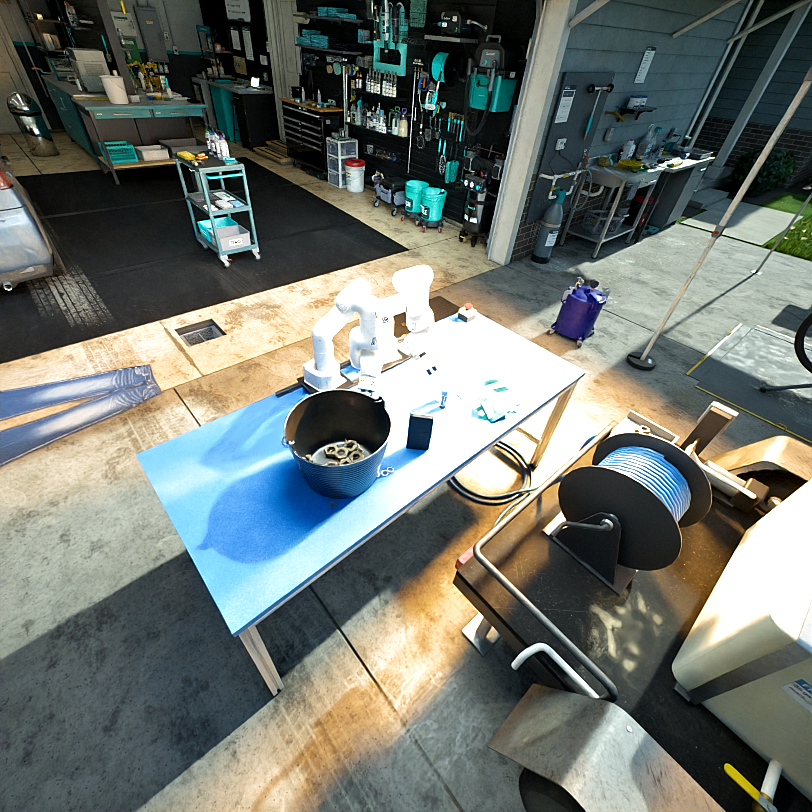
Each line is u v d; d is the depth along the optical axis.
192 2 7.896
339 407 1.404
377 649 1.638
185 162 3.599
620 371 3.170
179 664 1.562
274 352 3.070
